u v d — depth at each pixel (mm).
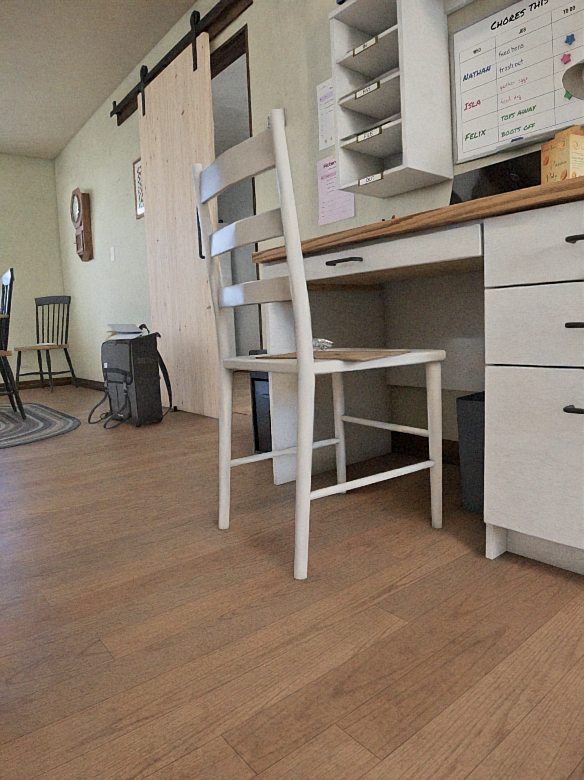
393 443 2047
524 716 645
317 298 1759
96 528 1382
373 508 1448
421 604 937
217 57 2773
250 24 2469
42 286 5366
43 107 4068
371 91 1632
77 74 3578
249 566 1126
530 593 949
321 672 762
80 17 2899
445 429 1855
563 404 924
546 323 932
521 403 989
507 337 996
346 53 1767
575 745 589
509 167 1432
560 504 947
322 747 618
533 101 1459
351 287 1829
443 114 1653
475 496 1360
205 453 2190
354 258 1254
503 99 1529
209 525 1376
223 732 649
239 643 845
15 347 4872
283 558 1159
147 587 1047
